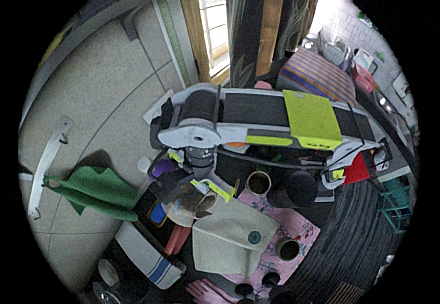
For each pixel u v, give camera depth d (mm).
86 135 203
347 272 732
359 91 676
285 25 412
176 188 210
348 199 1100
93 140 226
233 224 455
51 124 112
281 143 146
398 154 674
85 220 273
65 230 193
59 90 102
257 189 490
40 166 105
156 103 334
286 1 285
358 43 562
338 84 555
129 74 221
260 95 151
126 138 317
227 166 546
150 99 316
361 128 118
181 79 360
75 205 213
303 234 411
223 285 371
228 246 431
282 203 352
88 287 300
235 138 159
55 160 143
